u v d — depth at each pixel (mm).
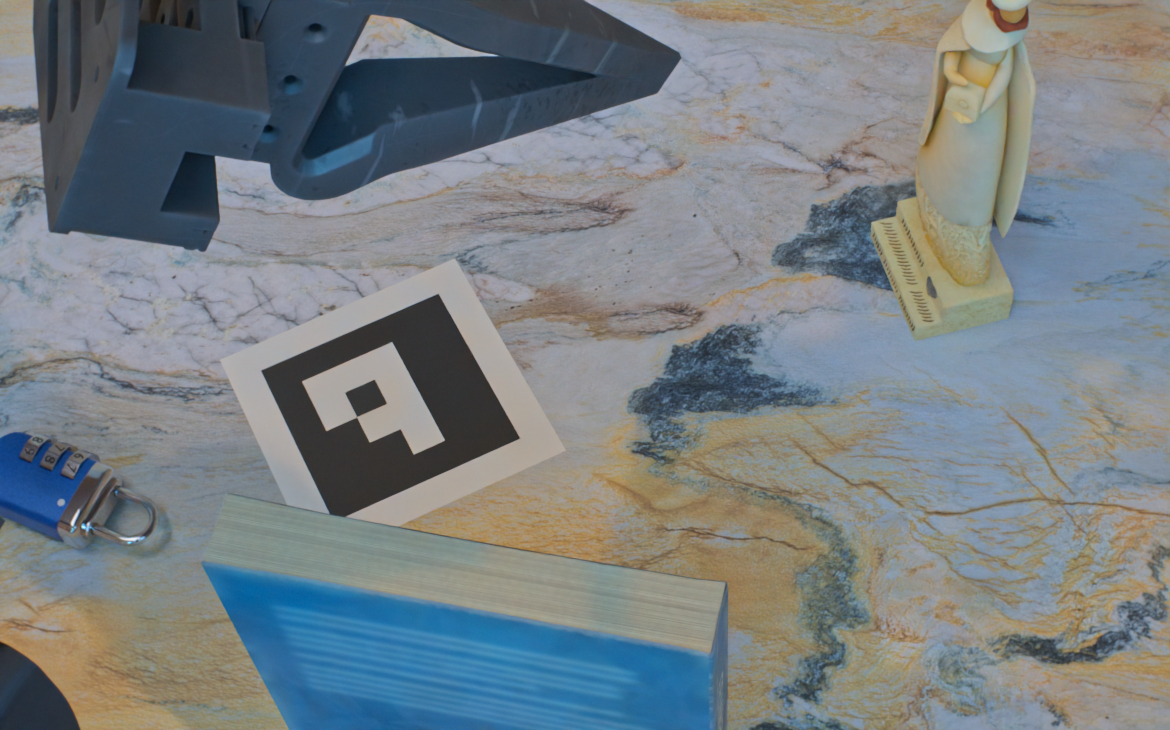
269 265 727
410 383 694
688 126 753
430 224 734
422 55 783
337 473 674
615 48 333
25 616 649
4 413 697
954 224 661
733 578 643
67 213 278
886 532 649
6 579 658
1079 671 616
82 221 281
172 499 673
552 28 315
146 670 636
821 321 698
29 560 662
